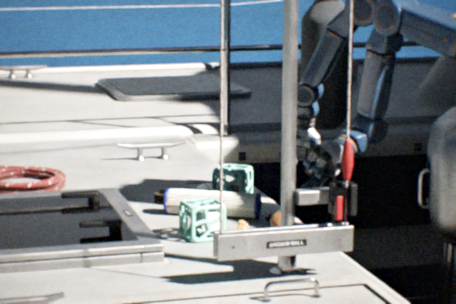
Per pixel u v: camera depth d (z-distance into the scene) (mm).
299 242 2585
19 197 3188
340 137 3074
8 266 2660
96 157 3888
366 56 3042
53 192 3234
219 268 2704
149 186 3490
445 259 2952
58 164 3781
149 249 2740
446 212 2842
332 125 4193
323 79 3284
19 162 3808
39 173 3566
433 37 2848
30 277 2633
